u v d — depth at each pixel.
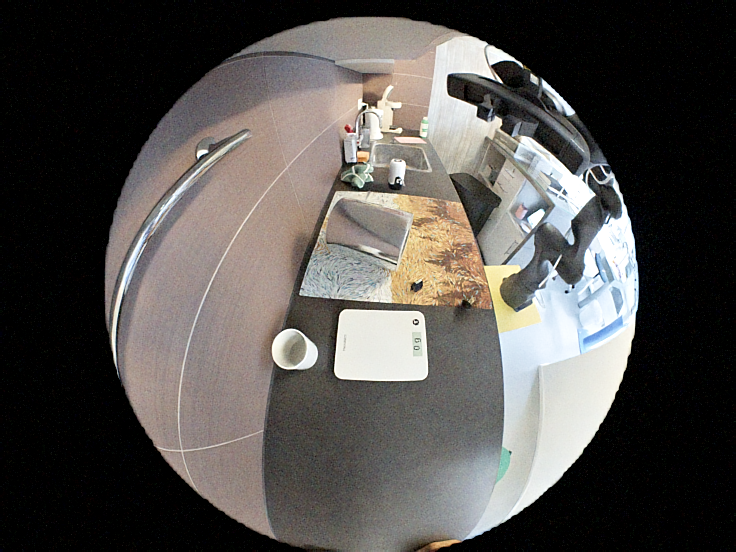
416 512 0.203
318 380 0.377
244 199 0.247
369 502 0.228
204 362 0.181
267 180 0.299
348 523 0.184
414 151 1.083
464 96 0.125
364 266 0.530
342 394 0.364
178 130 0.069
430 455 0.289
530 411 0.915
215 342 0.209
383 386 0.374
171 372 0.118
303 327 0.439
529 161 0.955
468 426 0.317
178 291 0.143
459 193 1.248
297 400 0.351
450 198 0.724
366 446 0.306
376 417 0.339
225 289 0.233
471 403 0.344
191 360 0.157
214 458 0.134
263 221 0.316
